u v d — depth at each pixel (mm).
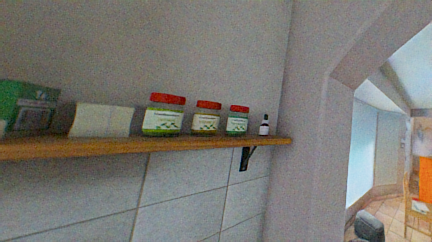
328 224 387
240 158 424
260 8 469
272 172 496
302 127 408
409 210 1863
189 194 335
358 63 394
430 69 1524
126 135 221
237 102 417
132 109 225
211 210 369
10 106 153
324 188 370
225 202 395
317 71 395
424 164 2736
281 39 536
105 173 248
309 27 457
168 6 306
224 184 392
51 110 190
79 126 190
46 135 188
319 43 406
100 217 245
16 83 155
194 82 341
